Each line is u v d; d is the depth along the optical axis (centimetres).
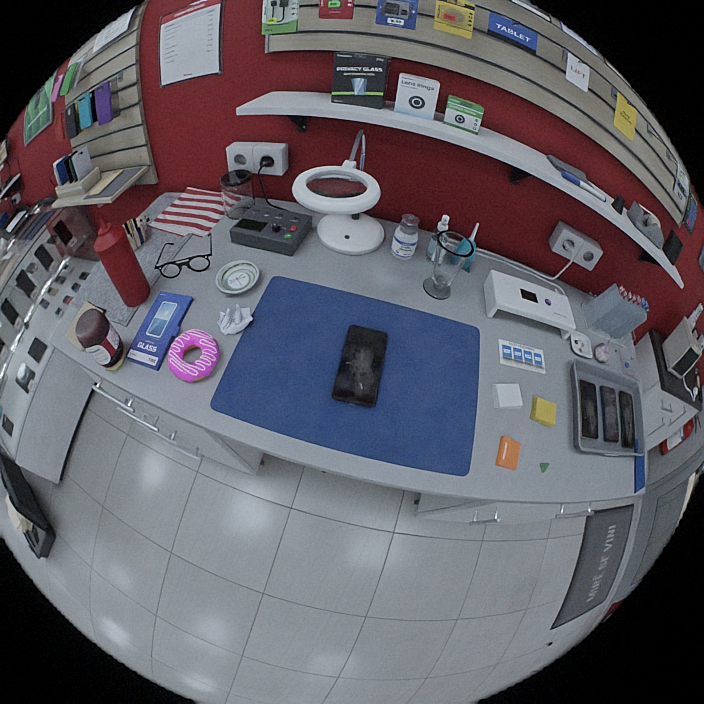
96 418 130.7
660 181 29.5
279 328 60.9
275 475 128.3
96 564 83.4
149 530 104.6
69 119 47.5
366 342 59.1
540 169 41.7
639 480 41.0
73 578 68.9
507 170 58.3
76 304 61.3
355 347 58.4
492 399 55.3
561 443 50.0
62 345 54.8
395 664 73.0
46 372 95.6
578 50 16.2
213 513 115.3
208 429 49.8
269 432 50.1
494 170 59.8
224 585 96.0
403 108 45.9
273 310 63.1
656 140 19.2
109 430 128.6
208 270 68.8
